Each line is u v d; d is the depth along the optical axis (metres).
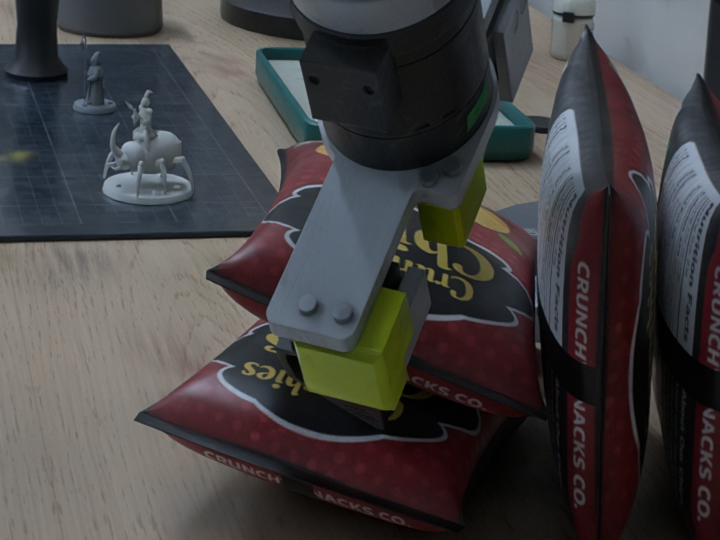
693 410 0.591
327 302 0.507
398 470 0.594
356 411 0.579
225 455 0.611
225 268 0.586
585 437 0.585
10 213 0.910
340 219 0.524
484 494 0.654
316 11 0.496
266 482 0.651
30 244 0.877
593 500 0.591
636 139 0.628
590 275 0.566
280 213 0.614
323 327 0.502
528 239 0.704
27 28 1.170
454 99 0.520
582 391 0.581
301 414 0.608
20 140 1.038
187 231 0.903
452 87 0.516
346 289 0.508
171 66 1.237
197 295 0.827
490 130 0.539
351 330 0.499
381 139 0.523
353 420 0.606
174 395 0.618
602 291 0.565
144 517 0.618
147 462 0.659
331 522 0.625
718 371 0.578
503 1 0.579
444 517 0.587
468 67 0.518
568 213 0.578
